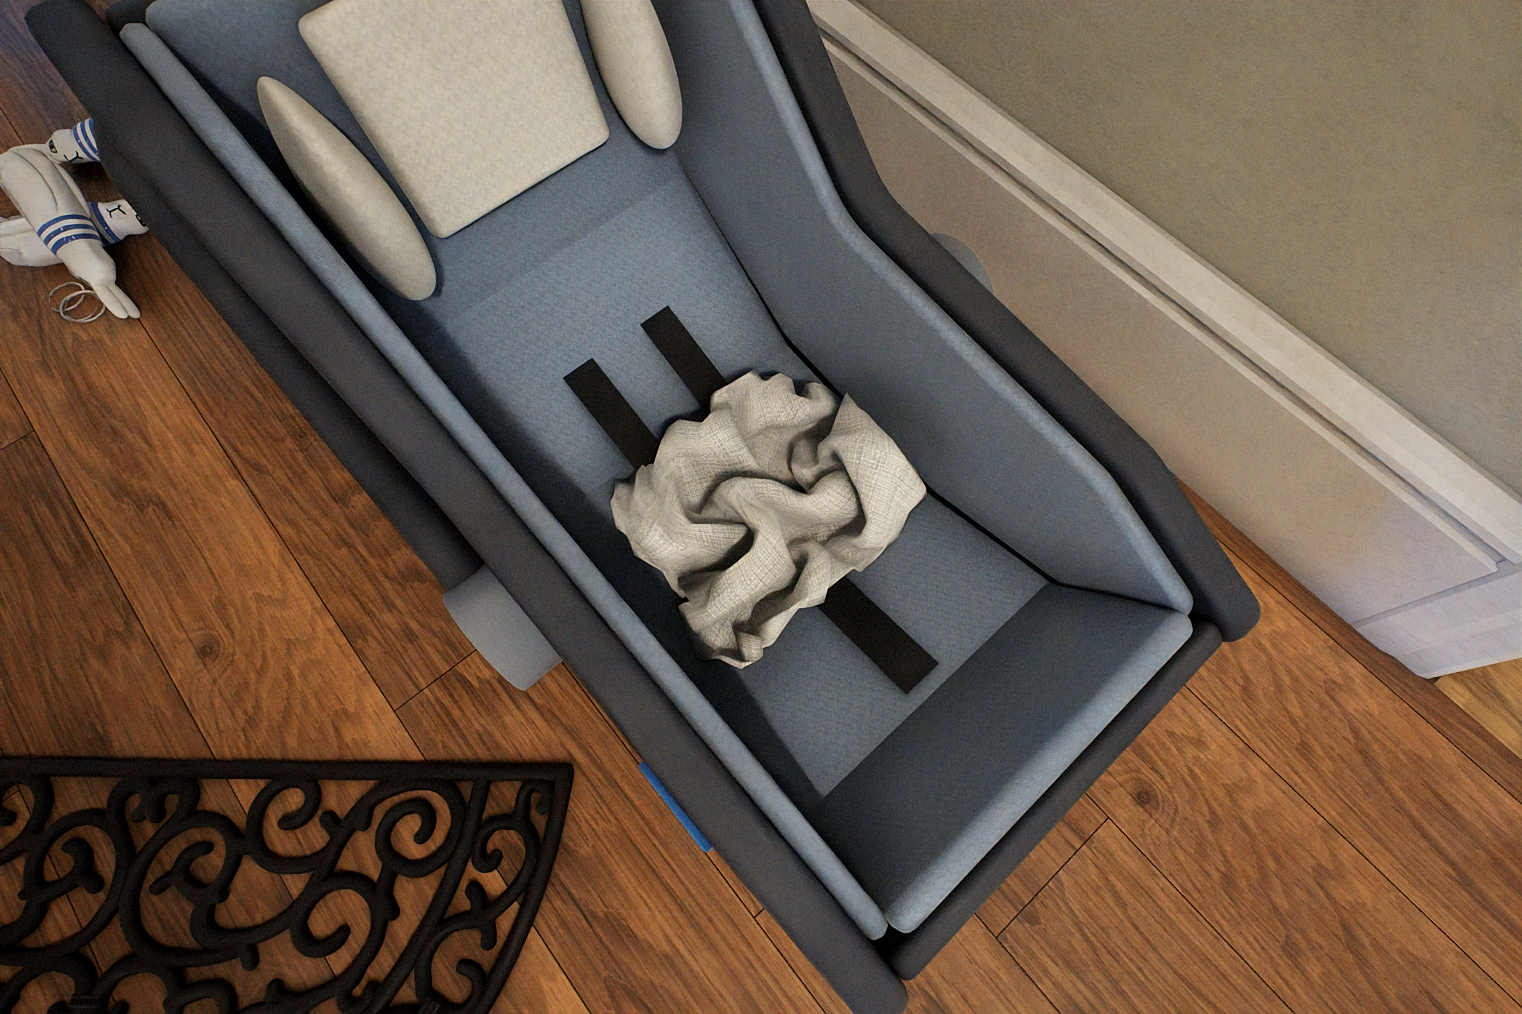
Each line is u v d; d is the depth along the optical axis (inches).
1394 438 21.85
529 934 23.58
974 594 24.07
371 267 18.56
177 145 13.48
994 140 26.41
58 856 24.42
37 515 28.89
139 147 13.26
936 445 24.10
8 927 23.38
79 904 23.90
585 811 24.92
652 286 25.38
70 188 31.21
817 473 24.33
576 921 23.71
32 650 26.93
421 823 24.50
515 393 24.08
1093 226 25.20
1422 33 16.16
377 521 28.79
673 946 23.45
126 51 14.26
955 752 19.78
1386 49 16.81
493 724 25.96
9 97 37.31
